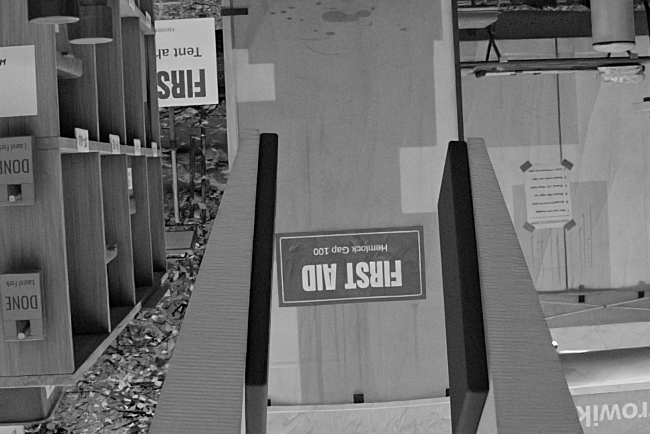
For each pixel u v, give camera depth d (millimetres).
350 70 4423
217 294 111
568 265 7620
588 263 7623
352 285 4462
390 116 4436
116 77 2448
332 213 4447
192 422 101
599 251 7631
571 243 7618
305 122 4419
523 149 7588
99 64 2445
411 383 4488
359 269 4461
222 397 103
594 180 7615
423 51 4435
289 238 4436
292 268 4440
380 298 4469
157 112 3260
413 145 4448
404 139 4443
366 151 4443
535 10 7529
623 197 7625
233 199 119
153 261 3280
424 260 4468
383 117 4438
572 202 7613
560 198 7603
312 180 4433
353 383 4489
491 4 7347
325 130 4430
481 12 4626
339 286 4459
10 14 1635
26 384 1662
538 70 7163
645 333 7531
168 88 4046
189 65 4046
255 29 4400
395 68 4428
